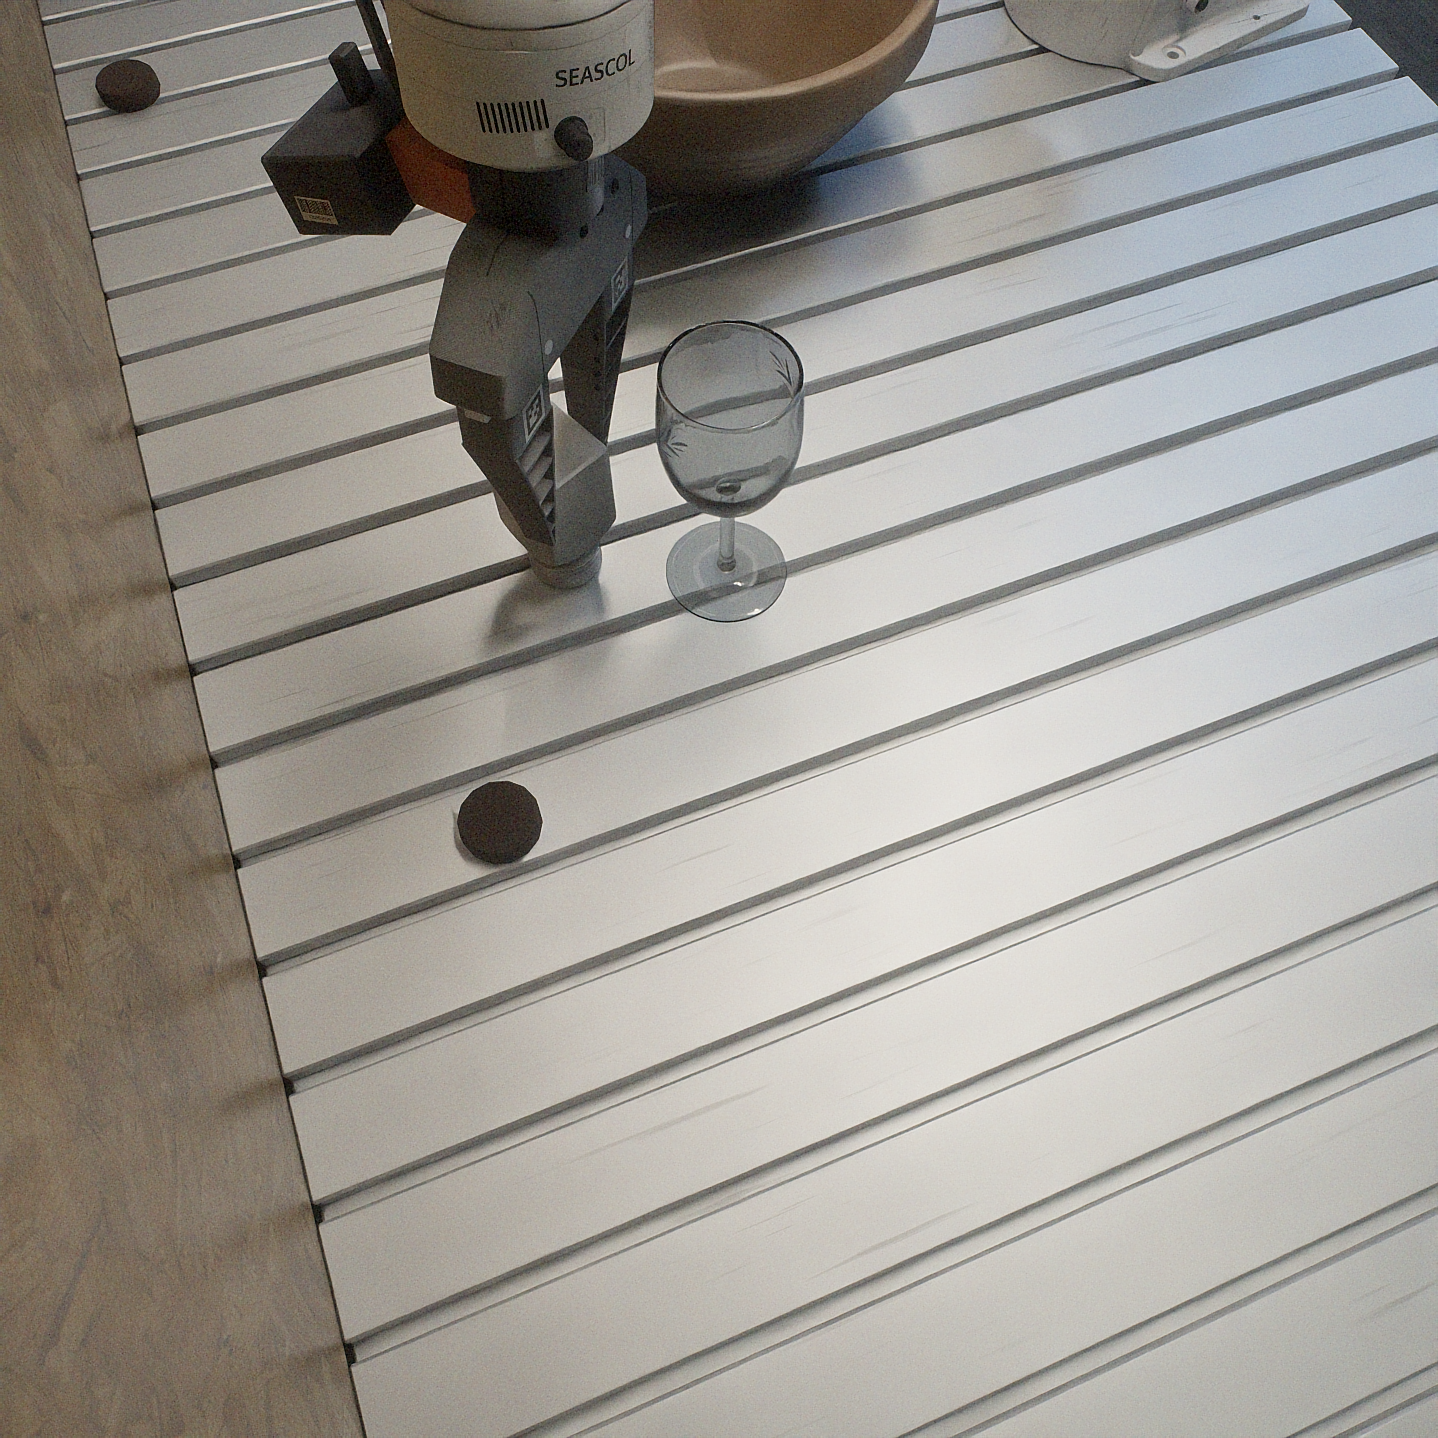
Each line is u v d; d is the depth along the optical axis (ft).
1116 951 1.849
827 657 2.122
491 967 1.833
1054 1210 1.721
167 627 2.014
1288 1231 1.674
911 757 1.993
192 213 2.580
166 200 2.564
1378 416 2.321
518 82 1.214
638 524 2.214
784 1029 1.833
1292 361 2.381
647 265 2.487
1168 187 2.599
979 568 2.160
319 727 2.043
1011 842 1.928
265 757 1.986
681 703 2.056
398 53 1.261
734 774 1.978
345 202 1.460
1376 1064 1.814
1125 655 2.127
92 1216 1.043
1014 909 1.878
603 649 2.081
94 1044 1.168
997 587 2.143
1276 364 2.378
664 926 1.863
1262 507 2.272
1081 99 2.749
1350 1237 1.707
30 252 1.983
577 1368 1.594
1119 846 1.926
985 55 2.791
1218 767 1.988
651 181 2.410
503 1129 1.733
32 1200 0.955
